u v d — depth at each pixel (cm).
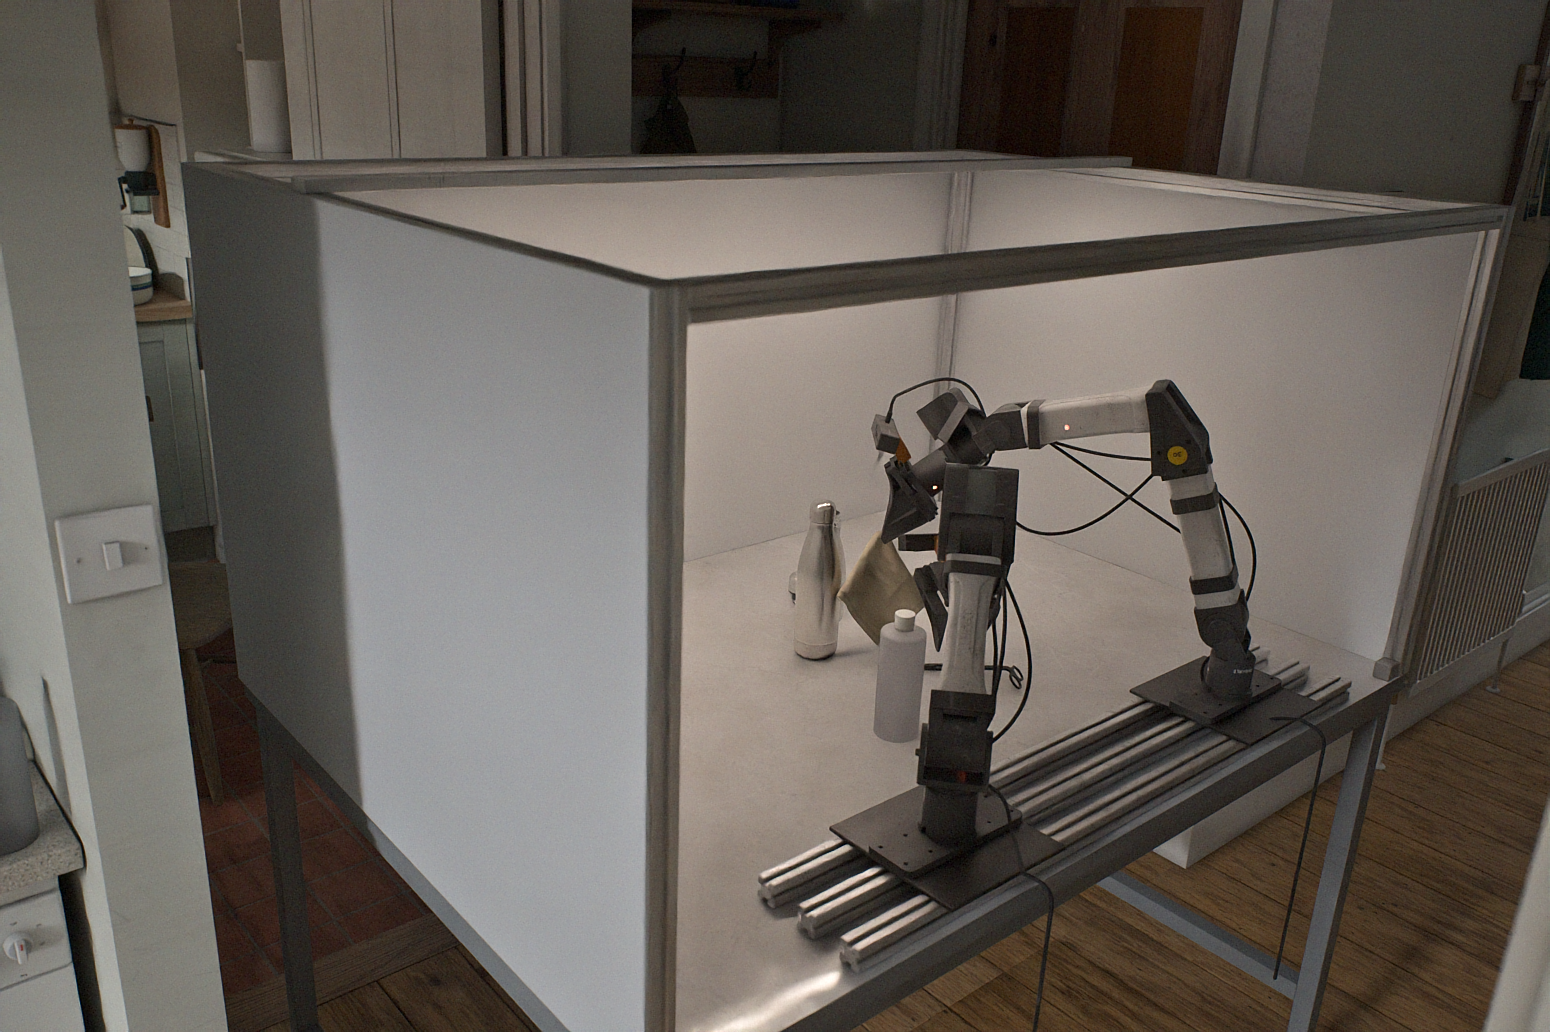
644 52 322.8
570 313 98.1
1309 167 247.9
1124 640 213.2
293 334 144.1
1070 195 237.5
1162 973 261.9
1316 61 240.8
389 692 142.5
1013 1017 248.0
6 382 121.1
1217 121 263.9
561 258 102.2
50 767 146.2
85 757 128.1
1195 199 218.3
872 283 104.5
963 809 146.0
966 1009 249.6
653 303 90.2
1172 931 274.8
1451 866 302.0
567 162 195.4
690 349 224.7
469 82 228.7
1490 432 348.8
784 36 341.0
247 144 400.5
